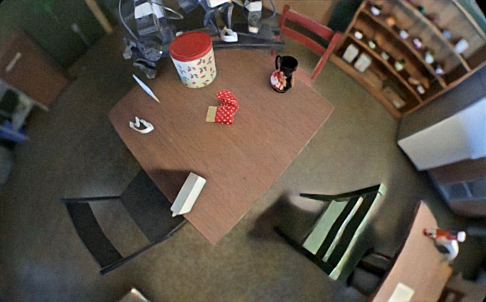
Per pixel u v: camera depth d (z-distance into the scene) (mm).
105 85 1556
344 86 1580
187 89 656
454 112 668
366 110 1513
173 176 566
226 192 556
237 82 666
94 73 1618
